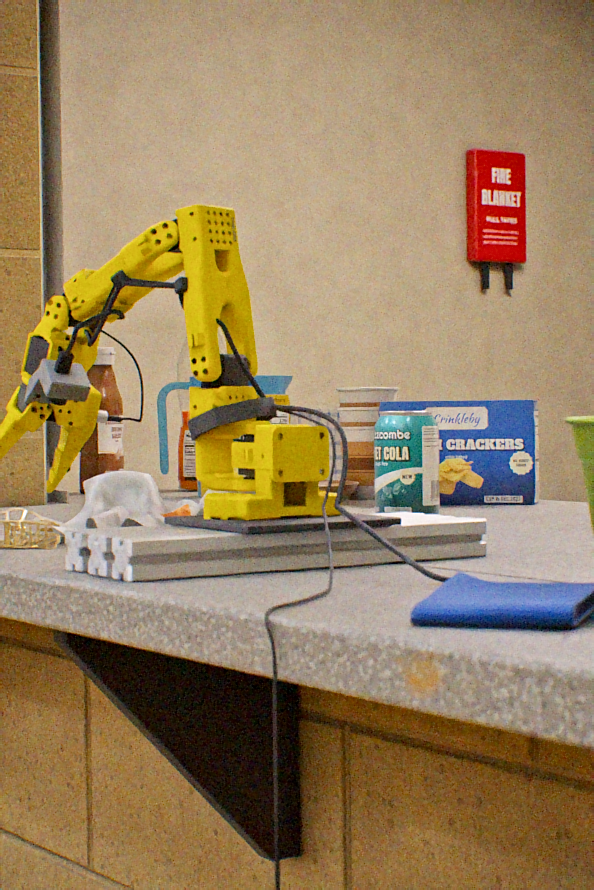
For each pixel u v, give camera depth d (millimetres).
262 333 4069
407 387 4323
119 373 3849
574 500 4660
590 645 875
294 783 1442
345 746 1397
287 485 1353
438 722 1295
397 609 1036
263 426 1326
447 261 4394
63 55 3760
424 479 1716
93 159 3805
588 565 1291
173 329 3928
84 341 1487
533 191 4562
